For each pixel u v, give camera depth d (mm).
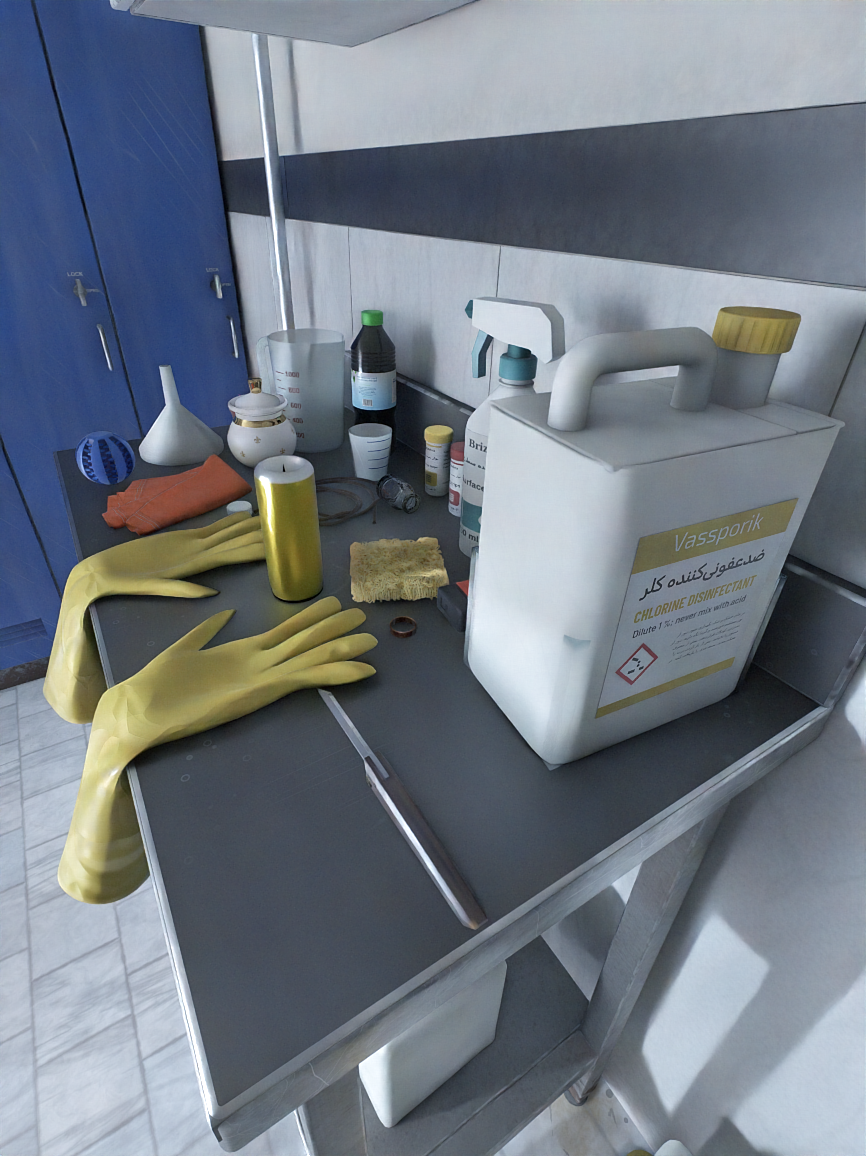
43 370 1366
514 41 578
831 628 447
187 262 1414
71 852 445
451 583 610
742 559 378
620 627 357
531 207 613
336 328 1088
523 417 355
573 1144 922
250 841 364
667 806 391
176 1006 1065
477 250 702
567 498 323
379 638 532
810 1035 595
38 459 1445
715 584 379
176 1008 1062
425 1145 754
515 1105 789
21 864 1280
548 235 604
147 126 1261
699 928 691
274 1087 267
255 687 448
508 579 401
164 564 620
